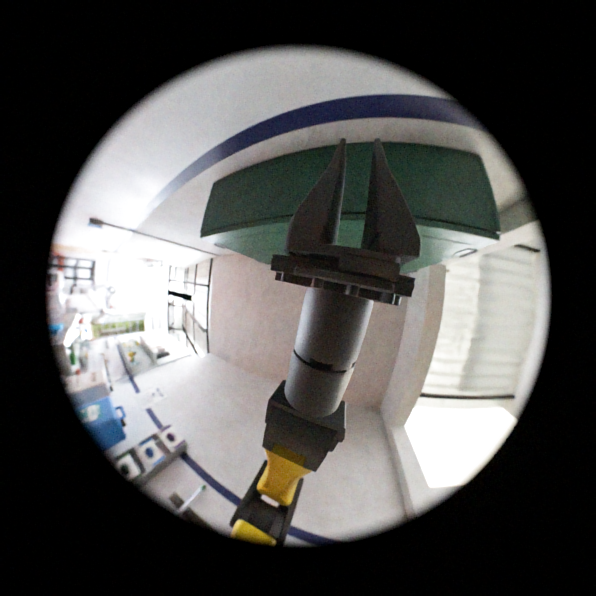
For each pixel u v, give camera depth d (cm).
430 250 28.2
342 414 10.0
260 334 153.0
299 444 8.7
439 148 15.7
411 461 45.0
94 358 77.8
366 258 5.4
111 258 195.4
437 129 12.5
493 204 12.6
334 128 20.0
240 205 33.6
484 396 70.8
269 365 149.7
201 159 28.1
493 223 13.2
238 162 31.5
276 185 29.7
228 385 127.1
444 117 9.6
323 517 26.5
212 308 182.4
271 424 9.9
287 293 141.2
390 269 5.1
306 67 8.3
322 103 14.7
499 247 28.7
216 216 37.2
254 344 156.3
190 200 48.9
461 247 21.2
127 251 139.3
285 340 142.3
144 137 15.1
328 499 35.7
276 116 18.1
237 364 167.4
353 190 23.6
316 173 26.1
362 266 5.5
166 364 128.6
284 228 32.2
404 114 12.7
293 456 9.6
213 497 29.3
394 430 72.3
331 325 8.0
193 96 10.6
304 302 10.0
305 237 6.2
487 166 12.8
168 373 115.1
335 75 9.2
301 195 27.4
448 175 16.0
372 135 19.6
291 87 11.9
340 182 6.6
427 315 73.9
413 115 12.1
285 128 21.1
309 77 10.0
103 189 24.9
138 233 76.1
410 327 91.8
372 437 75.8
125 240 91.6
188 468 39.3
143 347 139.3
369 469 50.8
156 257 195.7
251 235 37.9
